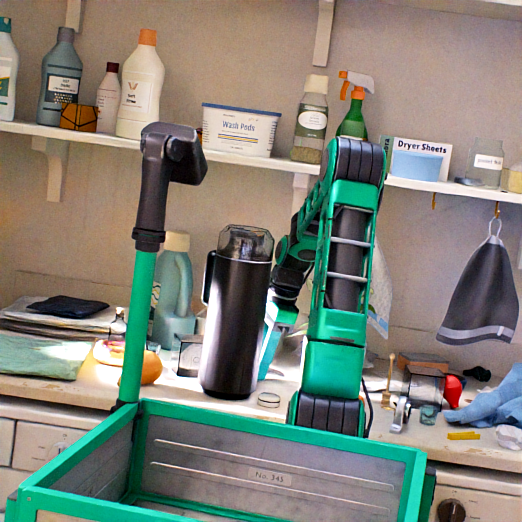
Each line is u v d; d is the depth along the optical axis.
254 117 2.459
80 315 2.490
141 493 1.724
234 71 2.672
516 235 2.681
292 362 2.558
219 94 2.682
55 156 2.640
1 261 2.773
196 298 2.733
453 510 2.023
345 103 2.665
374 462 1.652
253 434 1.682
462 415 2.175
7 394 2.099
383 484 1.650
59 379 2.132
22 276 2.754
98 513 1.254
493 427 2.224
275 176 2.700
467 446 2.066
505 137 2.652
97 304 2.625
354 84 2.546
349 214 1.858
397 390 2.369
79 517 1.259
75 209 2.743
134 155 2.716
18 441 2.094
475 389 2.542
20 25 2.691
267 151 2.485
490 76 2.635
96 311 2.559
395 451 1.641
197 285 2.749
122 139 2.413
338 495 1.668
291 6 2.643
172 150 1.621
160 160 1.617
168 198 2.724
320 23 2.582
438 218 2.688
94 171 2.727
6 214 2.756
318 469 1.669
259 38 2.658
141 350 1.670
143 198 1.630
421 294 2.716
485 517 2.055
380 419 2.166
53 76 2.535
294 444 1.672
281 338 2.617
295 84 2.667
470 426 2.207
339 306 1.810
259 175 2.702
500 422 2.227
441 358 2.648
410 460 1.638
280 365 2.511
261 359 2.307
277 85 2.670
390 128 2.666
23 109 2.718
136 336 1.662
